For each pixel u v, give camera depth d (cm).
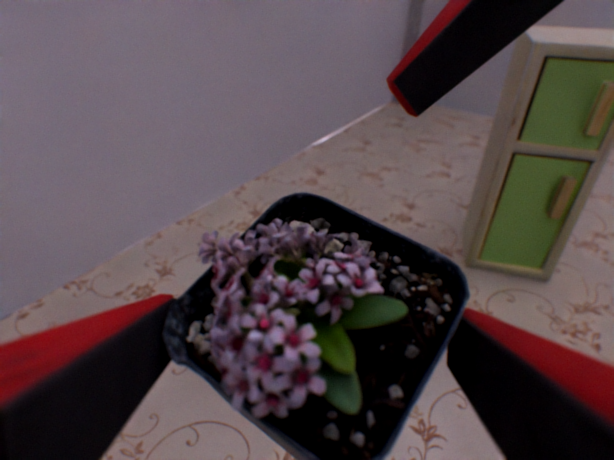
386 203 51.2
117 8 33.4
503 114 35.3
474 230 39.4
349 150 63.6
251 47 46.8
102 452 6.9
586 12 61.8
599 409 5.1
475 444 27.0
